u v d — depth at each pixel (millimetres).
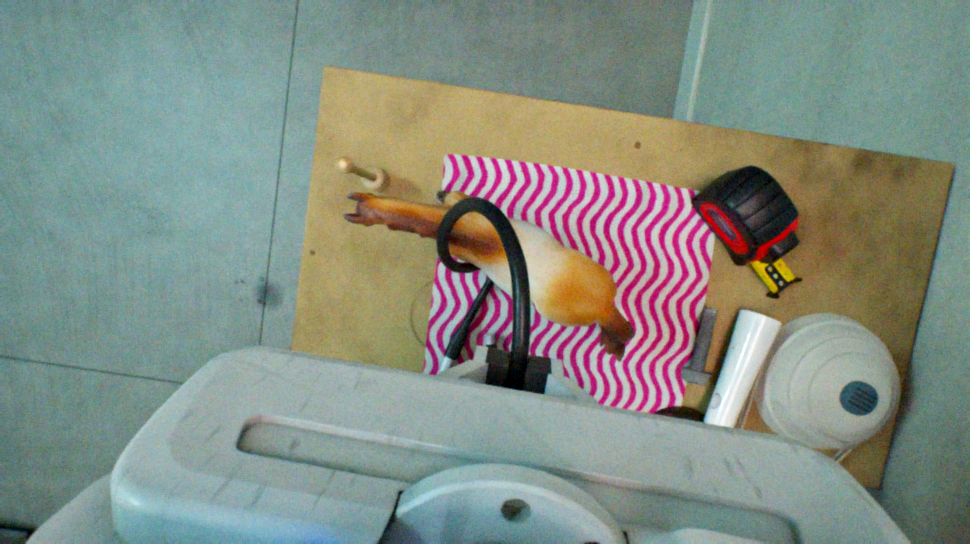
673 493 134
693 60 1102
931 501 425
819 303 456
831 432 424
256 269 1214
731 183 384
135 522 109
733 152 443
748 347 426
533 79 1174
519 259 213
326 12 1160
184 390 144
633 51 1169
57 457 1257
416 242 450
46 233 1205
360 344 459
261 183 1195
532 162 444
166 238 1207
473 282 452
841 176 445
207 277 1216
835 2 656
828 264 453
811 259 452
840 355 419
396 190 446
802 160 444
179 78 1173
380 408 149
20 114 1180
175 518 107
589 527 108
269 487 114
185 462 117
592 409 164
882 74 554
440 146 442
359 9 1159
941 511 416
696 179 445
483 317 454
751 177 379
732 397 427
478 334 456
